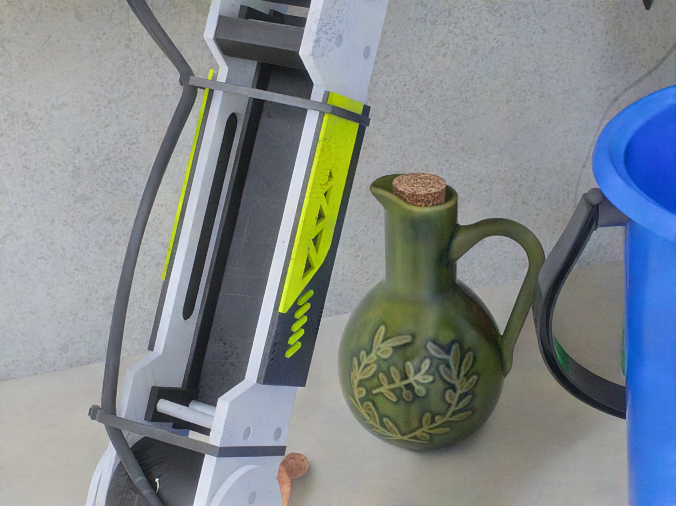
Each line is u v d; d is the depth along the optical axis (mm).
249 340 753
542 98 1244
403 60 1190
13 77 1095
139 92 1130
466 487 1013
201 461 719
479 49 1209
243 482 711
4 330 1166
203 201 742
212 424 701
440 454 1048
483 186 1257
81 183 1142
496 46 1212
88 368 1169
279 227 751
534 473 1024
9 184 1124
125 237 1170
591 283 1265
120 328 722
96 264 1170
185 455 724
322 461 1046
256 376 712
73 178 1138
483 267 1287
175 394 748
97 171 1142
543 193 1279
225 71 737
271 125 758
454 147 1234
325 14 698
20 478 1040
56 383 1150
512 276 1300
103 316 1189
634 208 741
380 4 734
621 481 1013
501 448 1052
